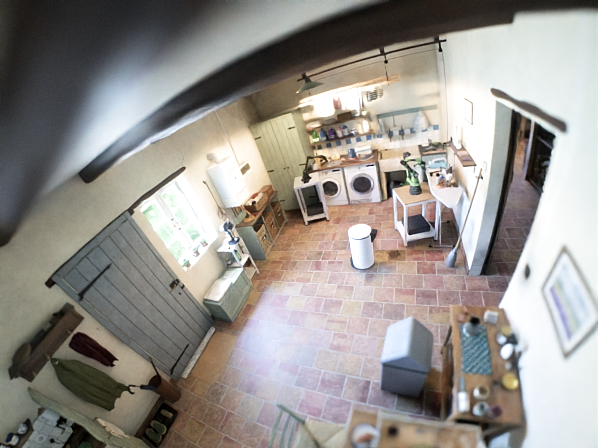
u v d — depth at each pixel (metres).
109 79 0.115
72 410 1.905
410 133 3.613
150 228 2.740
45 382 1.754
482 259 2.211
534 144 2.594
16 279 1.604
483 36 1.113
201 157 3.377
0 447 1.255
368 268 3.232
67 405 1.897
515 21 0.695
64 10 0.074
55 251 1.878
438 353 2.016
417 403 1.790
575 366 0.582
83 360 2.077
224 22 0.101
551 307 0.815
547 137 2.303
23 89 0.120
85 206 2.092
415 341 1.507
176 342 3.042
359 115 3.706
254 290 3.868
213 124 3.547
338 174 4.300
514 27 0.727
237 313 3.585
